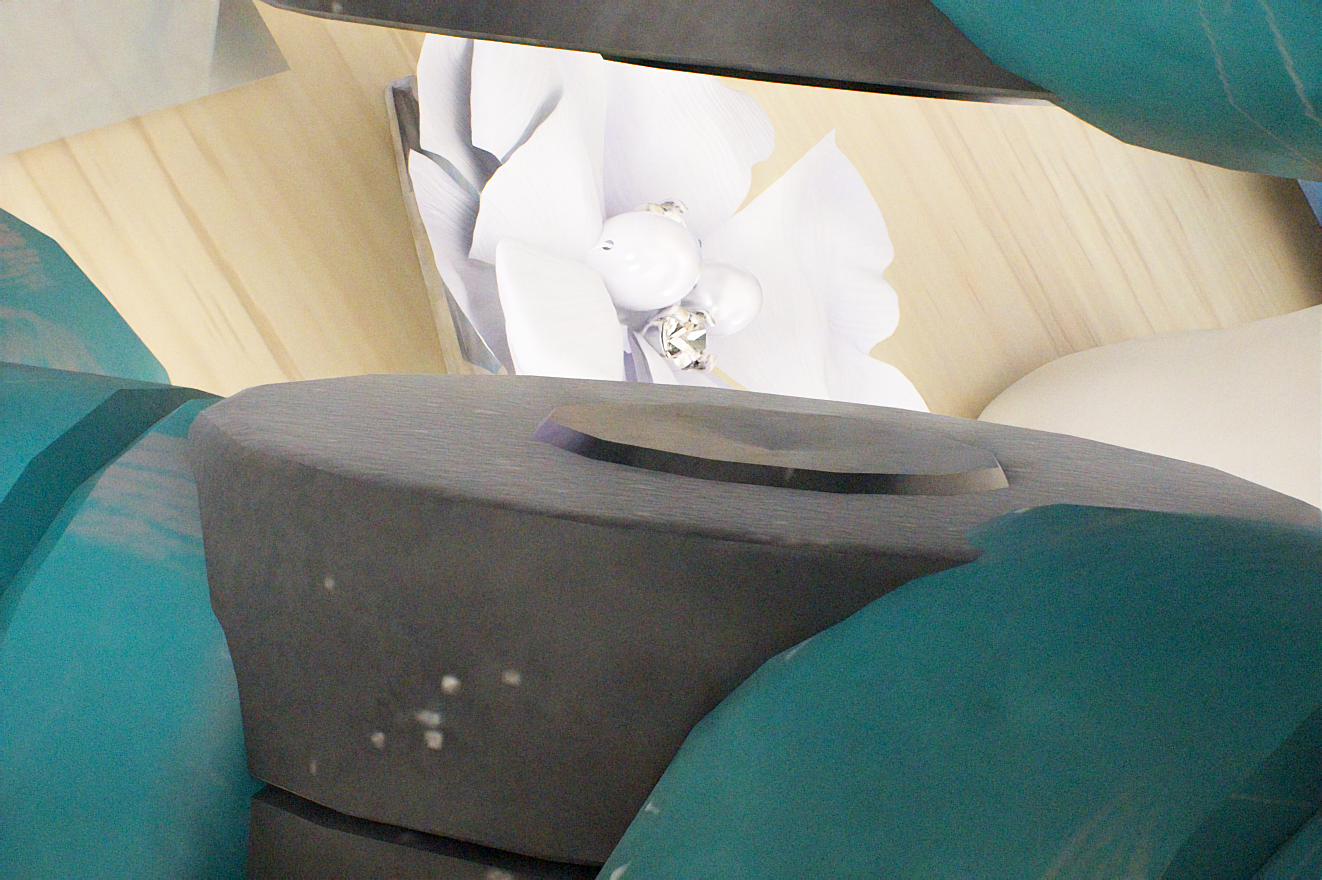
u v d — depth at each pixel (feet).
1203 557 0.237
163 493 0.271
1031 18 0.225
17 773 0.258
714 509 0.250
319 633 0.252
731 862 0.227
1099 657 0.226
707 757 0.234
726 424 0.286
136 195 0.687
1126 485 0.283
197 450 0.272
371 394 0.292
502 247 0.673
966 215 0.986
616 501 0.249
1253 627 0.226
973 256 0.980
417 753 0.248
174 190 0.697
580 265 0.704
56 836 0.257
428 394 0.295
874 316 0.795
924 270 0.952
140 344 0.408
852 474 0.265
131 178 0.687
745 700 0.237
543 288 0.681
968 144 1.005
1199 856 0.210
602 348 0.697
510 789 0.245
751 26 0.234
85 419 0.282
